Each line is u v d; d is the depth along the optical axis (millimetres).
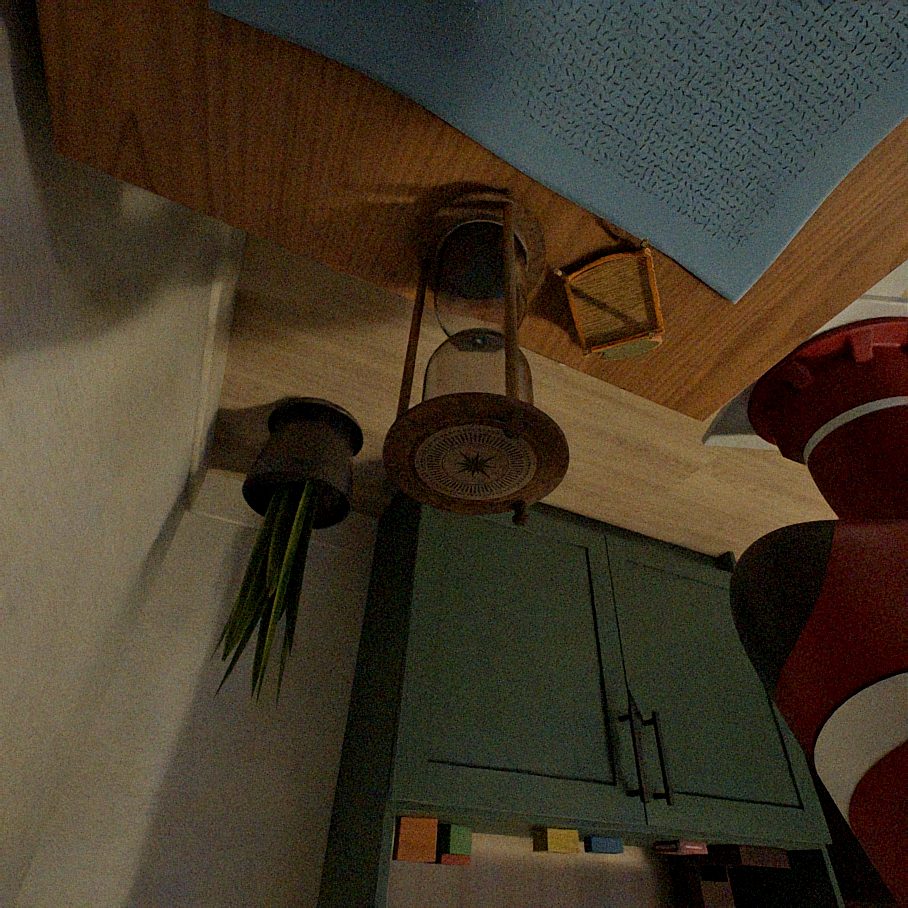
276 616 904
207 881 952
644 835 1027
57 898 863
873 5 214
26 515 424
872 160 262
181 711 1076
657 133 252
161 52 239
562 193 275
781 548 377
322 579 1360
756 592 369
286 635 936
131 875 915
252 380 1115
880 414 533
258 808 1042
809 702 296
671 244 294
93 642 795
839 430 555
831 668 292
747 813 1079
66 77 248
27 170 287
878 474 512
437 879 1076
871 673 275
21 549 436
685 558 1553
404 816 913
